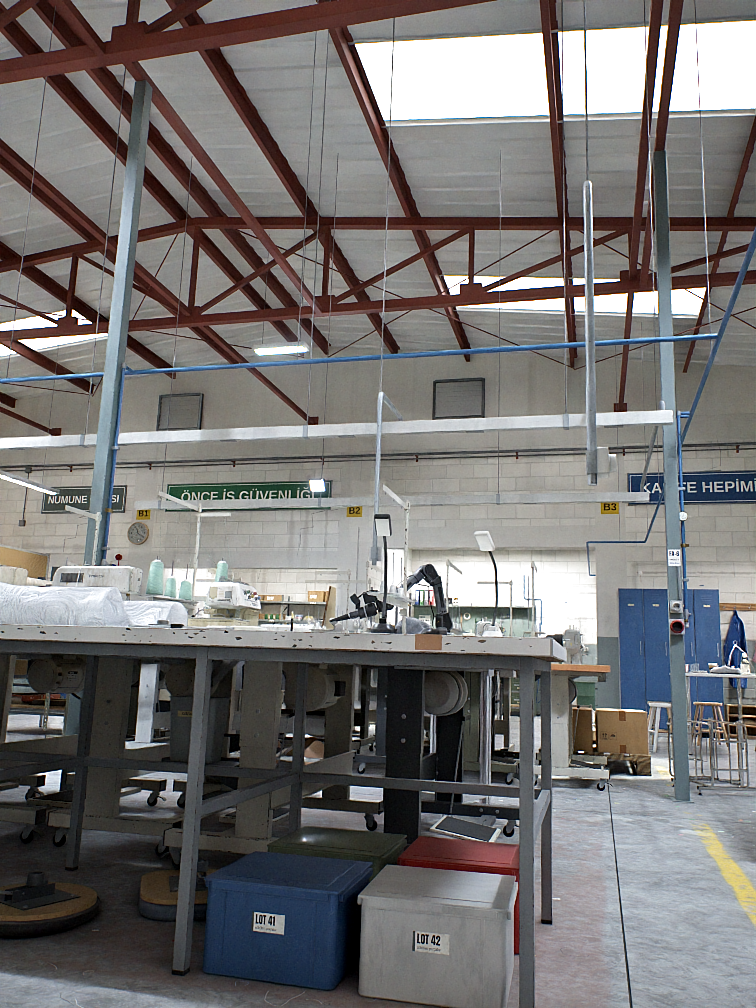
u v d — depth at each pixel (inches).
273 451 498.05
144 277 311.40
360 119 279.41
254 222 264.13
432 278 378.06
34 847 120.18
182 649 79.62
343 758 139.92
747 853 133.79
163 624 90.52
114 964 75.47
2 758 113.59
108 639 79.53
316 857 84.80
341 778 101.36
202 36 185.83
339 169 311.19
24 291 416.00
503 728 252.79
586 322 90.47
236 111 275.82
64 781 168.26
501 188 308.48
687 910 99.71
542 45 237.27
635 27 222.25
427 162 298.33
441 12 227.37
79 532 521.09
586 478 447.89
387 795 110.07
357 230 355.57
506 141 279.52
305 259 391.69
